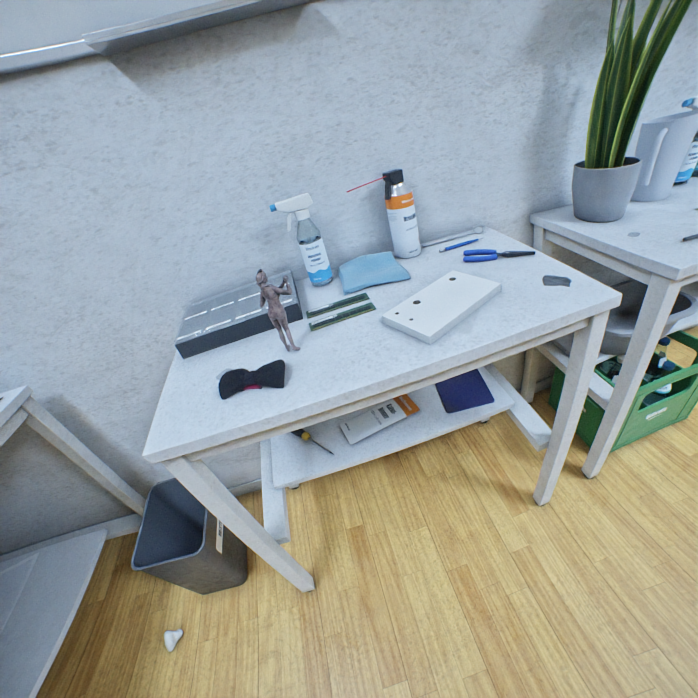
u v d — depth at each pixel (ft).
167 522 3.303
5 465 3.191
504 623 2.519
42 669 2.582
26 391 2.556
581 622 2.401
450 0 1.946
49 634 2.777
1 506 3.499
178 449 1.596
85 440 3.246
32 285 2.323
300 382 1.756
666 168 2.461
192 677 2.683
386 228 2.765
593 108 2.177
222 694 2.550
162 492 3.379
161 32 1.665
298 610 2.970
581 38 2.221
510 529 3.133
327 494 3.996
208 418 1.689
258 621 2.949
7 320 2.416
